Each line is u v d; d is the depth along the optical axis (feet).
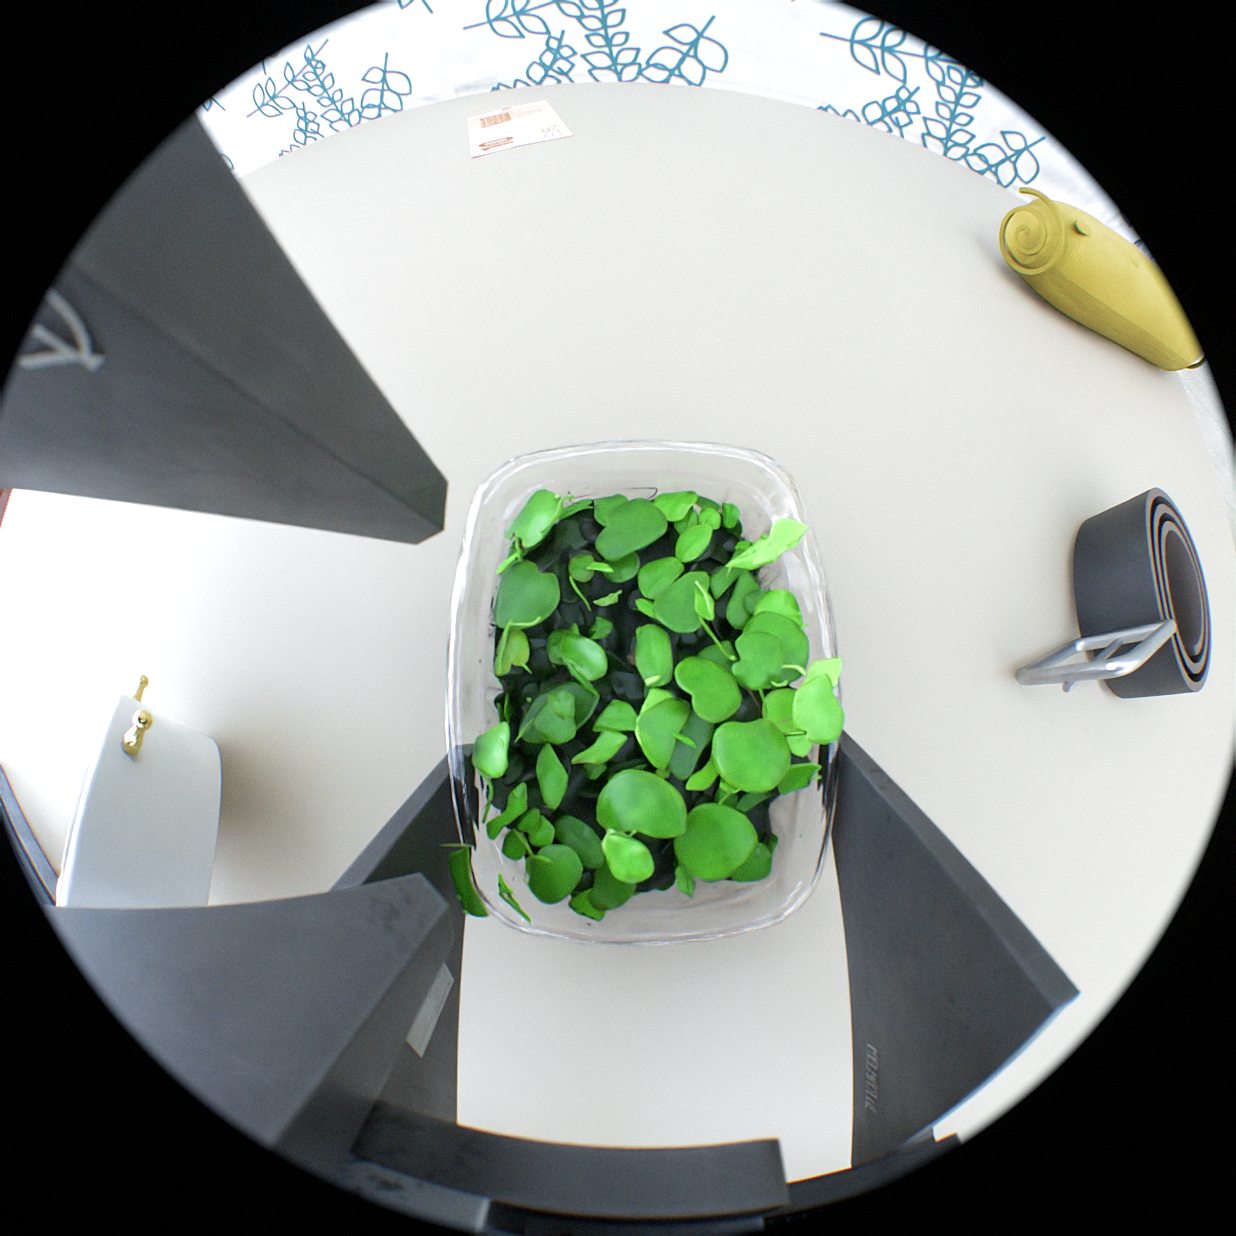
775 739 0.236
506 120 0.598
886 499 0.370
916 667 0.338
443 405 0.415
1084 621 0.306
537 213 0.485
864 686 0.338
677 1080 0.267
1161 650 0.209
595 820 0.284
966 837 0.300
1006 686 0.326
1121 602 0.251
